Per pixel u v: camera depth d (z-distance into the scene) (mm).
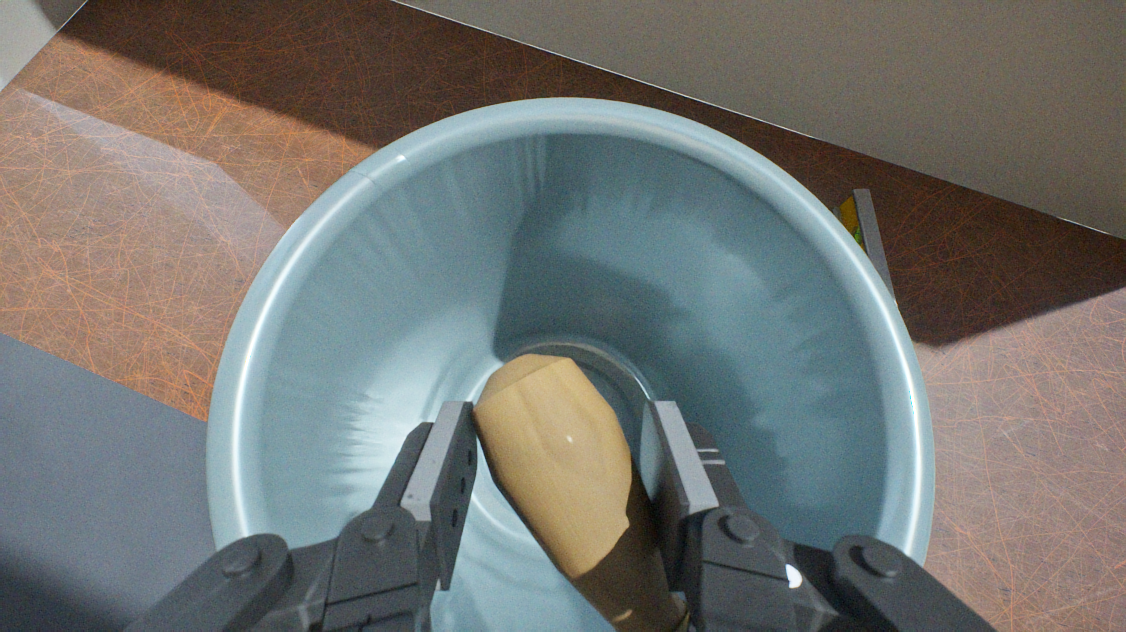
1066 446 451
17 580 401
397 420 324
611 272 347
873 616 65
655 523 105
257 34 585
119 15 590
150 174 523
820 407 229
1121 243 519
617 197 271
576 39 555
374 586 67
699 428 111
